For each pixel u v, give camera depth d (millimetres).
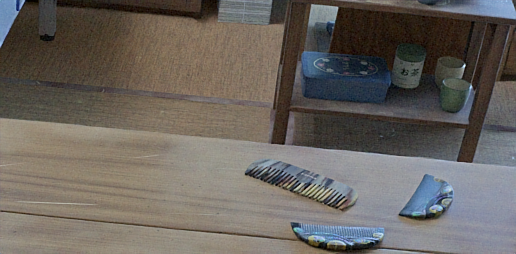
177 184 1215
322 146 2595
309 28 3168
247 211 1182
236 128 2631
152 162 1250
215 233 1143
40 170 1214
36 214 1144
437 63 2576
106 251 1098
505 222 1207
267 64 2941
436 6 2298
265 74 2889
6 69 2788
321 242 1132
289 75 2407
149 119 2631
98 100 2690
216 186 1219
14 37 2951
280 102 2451
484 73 2380
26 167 1217
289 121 2682
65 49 2914
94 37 2992
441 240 1166
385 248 1147
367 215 1195
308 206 1200
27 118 2585
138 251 1103
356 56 2572
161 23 3107
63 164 1229
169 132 2587
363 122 2713
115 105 2675
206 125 2631
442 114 2492
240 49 3006
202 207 1181
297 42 2356
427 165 1298
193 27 3102
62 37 2975
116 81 2783
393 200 1226
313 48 3054
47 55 2875
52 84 2738
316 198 1216
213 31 3091
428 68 2778
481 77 2394
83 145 1268
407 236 1167
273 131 2502
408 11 2285
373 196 1229
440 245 1158
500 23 2292
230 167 1255
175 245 1118
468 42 2583
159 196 1191
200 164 1255
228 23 3146
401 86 2578
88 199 1174
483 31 2555
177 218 1159
